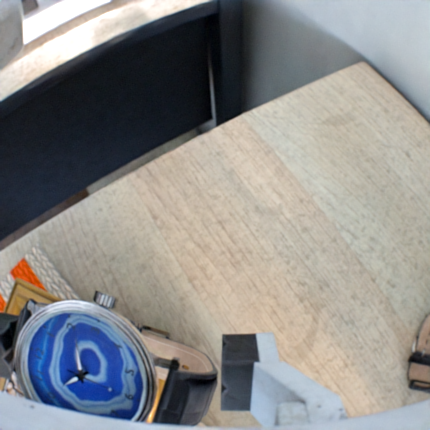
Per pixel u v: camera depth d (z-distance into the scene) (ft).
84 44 1.104
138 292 0.769
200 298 0.756
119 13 1.074
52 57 1.067
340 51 1.191
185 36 1.586
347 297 0.734
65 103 1.521
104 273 0.791
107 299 0.266
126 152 2.087
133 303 0.758
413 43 0.843
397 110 0.955
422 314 0.697
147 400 0.243
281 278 0.764
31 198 1.898
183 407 0.262
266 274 0.771
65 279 0.789
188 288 0.767
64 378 0.254
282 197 0.848
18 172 1.675
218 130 0.944
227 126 0.948
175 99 1.942
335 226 0.808
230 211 0.840
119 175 3.113
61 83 1.412
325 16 1.135
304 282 0.757
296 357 0.688
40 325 0.265
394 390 0.628
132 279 0.782
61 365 0.257
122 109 1.778
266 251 0.793
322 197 0.842
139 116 1.896
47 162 1.758
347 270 0.761
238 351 0.277
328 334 0.703
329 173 0.870
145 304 0.756
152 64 1.632
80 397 0.251
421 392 0.614
